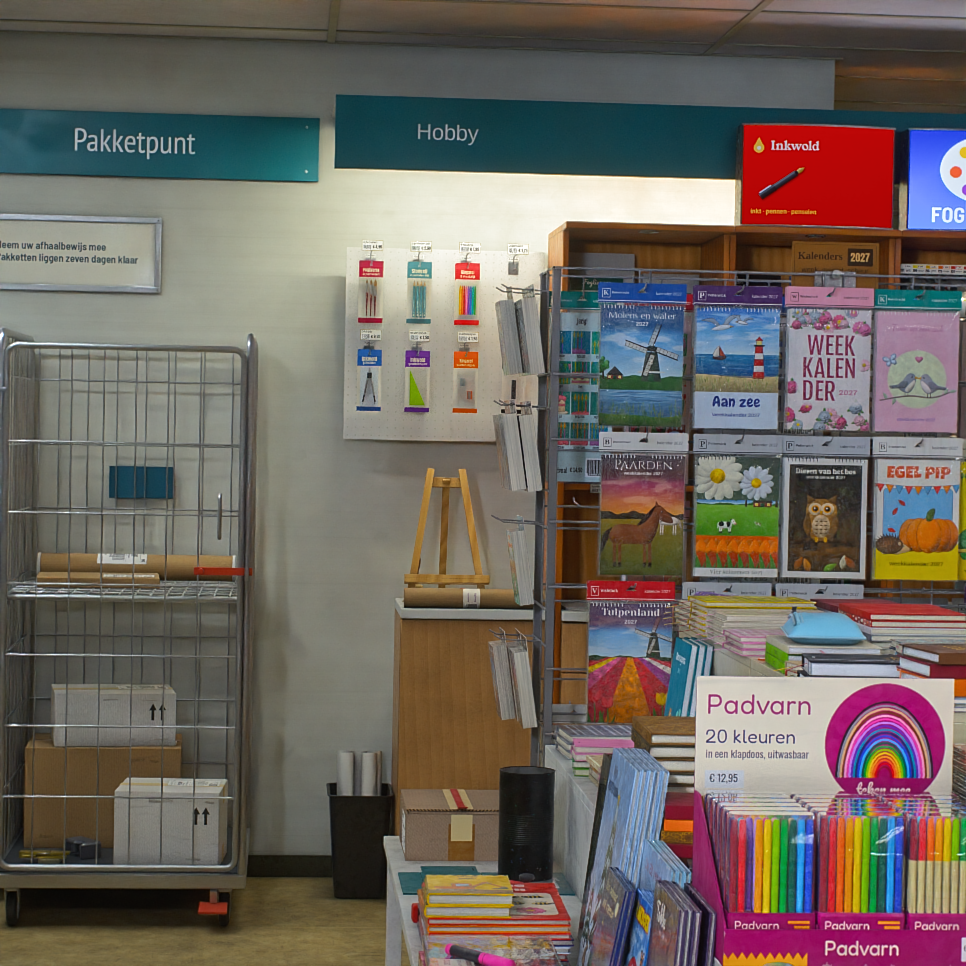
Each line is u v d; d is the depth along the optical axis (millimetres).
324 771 7706
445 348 7602
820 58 7757
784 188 7198
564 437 6015
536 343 5694
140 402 7630
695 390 5665
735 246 7266
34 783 7190
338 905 7264
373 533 7700
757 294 5669
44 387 7605
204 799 6913
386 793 7589
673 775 3644
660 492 5651
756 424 5673
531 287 5738
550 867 4338
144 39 7603
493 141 7259
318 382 7674
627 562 5648
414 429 7600
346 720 7708
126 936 6770
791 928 2857
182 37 7593
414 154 7241
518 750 7269
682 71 7743
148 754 7227
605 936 3290
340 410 7682
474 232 7702
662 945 2994
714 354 5665
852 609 4285
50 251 7590
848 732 3078
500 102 7258
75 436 7617
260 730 7687
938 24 7096
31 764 7188
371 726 7715
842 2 6765
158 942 6701
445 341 7601
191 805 6913
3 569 6773
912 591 5751
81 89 7591
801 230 7200
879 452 5669
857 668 3533
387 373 7589
